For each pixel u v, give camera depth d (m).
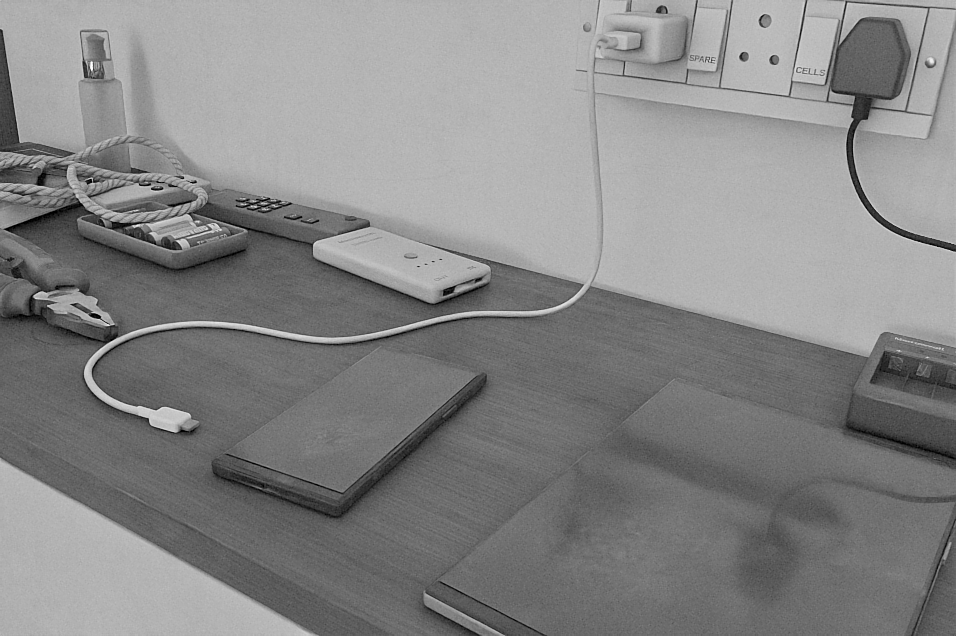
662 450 0.459
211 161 0.914
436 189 0.770
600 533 0.393
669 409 0.500
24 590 0.520
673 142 0.642
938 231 0.565
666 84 0.600
